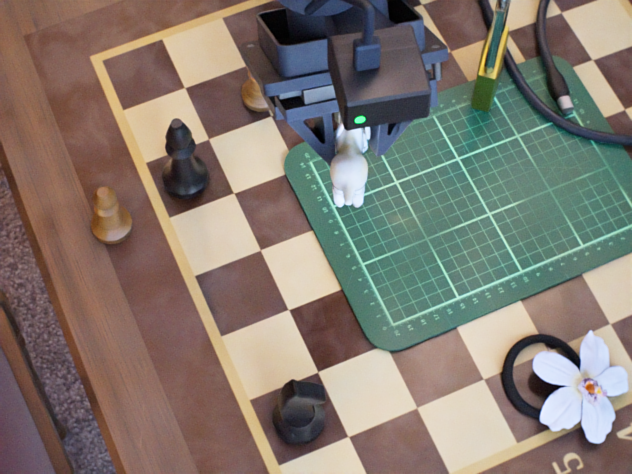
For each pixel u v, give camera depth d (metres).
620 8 0.999
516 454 0.828
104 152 0.935
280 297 0.881
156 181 0.924
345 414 0.841
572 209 0.910
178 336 0.867
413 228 0.902
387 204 0.911
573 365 0.841
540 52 0.967
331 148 0.740
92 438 1.571
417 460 0.827
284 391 0.787
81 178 0.925
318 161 0.928
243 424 0.838
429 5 0.998
